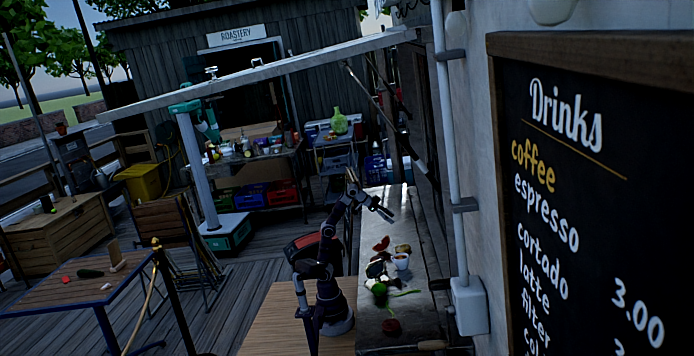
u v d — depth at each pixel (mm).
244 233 4752
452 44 1043
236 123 9805
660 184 286
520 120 560
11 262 4870
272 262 4313
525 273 642
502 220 689
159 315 3739
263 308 2110
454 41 1012
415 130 2776
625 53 283
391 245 2138
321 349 1759
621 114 321
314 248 3361
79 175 6169
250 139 5894
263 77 1224
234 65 9892
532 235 581
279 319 2002
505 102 616
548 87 451
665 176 280
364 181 6185
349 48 1186
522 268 654
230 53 9802
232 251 4516
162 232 3620
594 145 370
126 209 6872
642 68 267
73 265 3148
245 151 4877
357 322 1613
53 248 4800
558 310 521
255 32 6657
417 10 1679
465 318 1077
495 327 1023
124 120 7697
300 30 6622
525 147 556
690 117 249
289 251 3442
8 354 3568
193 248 3587
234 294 3857
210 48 6782
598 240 388
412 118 2750
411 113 2741
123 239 5629
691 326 276
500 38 553
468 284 1090
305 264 1454
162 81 6987
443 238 1984
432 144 1916
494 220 866
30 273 4900
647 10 297
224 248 4528
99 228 5608
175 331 3472
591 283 416
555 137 452
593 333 429
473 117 923
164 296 3984
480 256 1084
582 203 410
